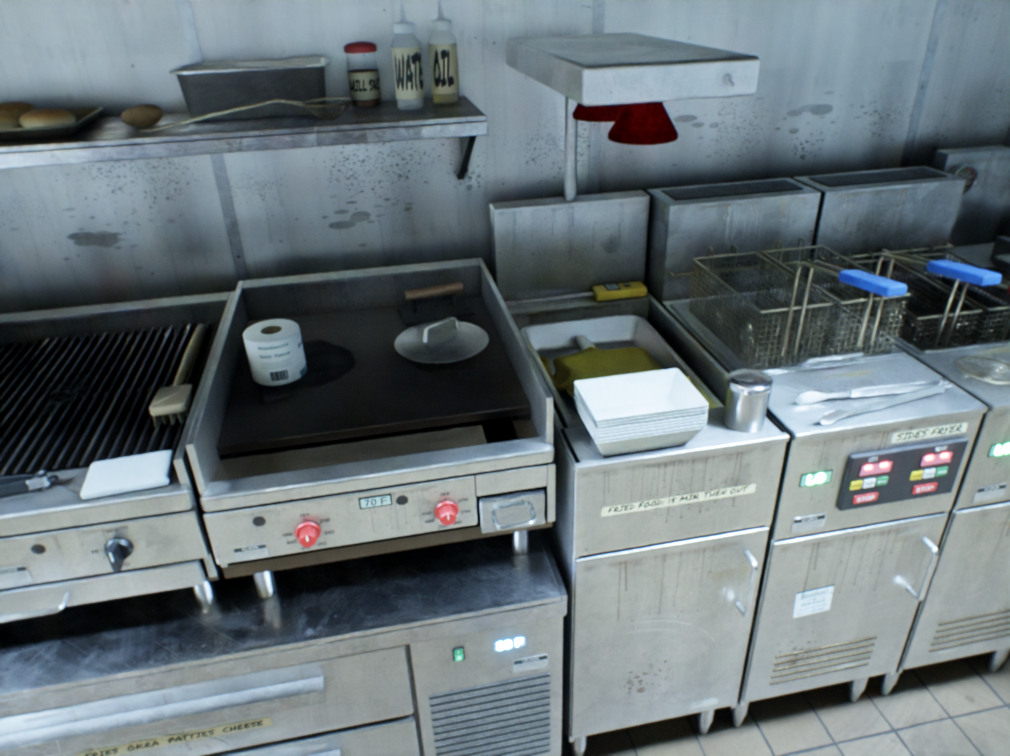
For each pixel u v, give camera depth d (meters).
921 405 1.391
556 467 1.409
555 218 1.797
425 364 1.547
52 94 1.594
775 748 1.759
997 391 1.427
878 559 1.532
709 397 1.510
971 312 1.613
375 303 1.818
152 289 1.835
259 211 1.797
